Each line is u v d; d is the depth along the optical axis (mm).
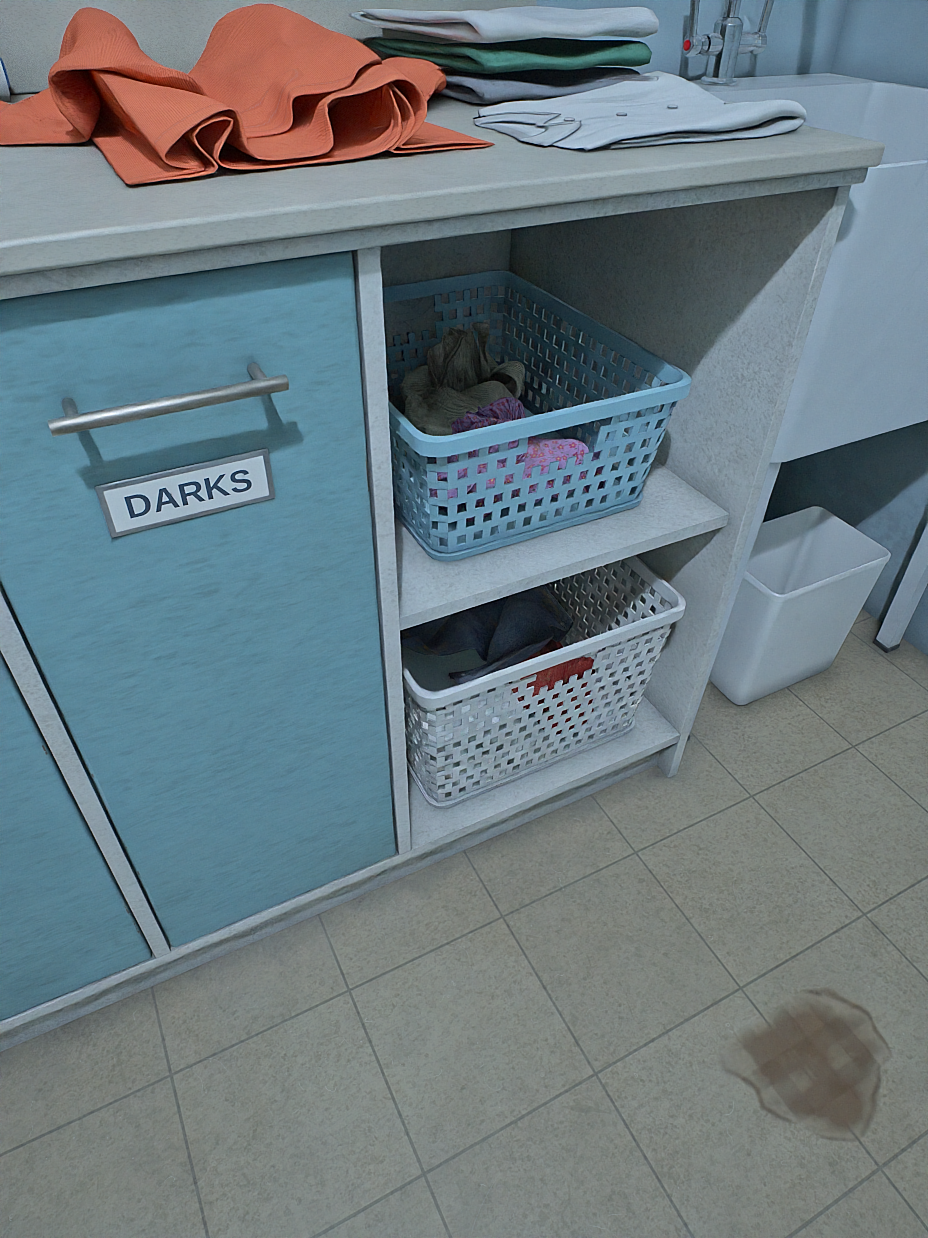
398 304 1225
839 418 991
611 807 1253
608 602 1220
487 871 1165
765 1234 836
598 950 1075
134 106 560
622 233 1010
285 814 901
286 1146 896
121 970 939
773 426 889
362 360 620
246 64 729
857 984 1041
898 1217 847
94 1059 963
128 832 803
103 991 991
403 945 1078
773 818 1239
